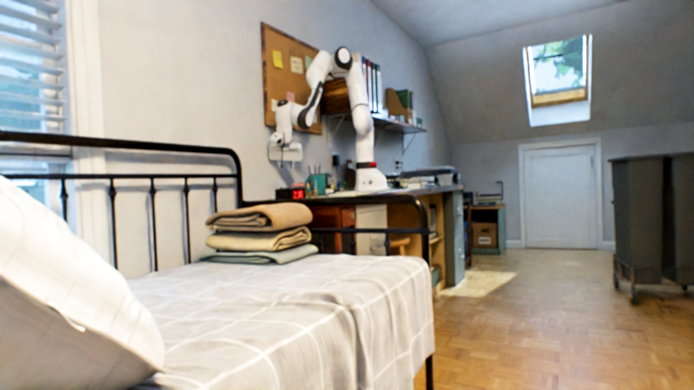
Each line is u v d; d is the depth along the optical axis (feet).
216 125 6.649
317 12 9.437
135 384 1.919
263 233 5.359
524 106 16.956
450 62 16.601
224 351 2.406
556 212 17.588
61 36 4.757
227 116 6.868
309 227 6.363
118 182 5.181
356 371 3.283
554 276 12.877
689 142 15.249
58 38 4.625
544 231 17.849
